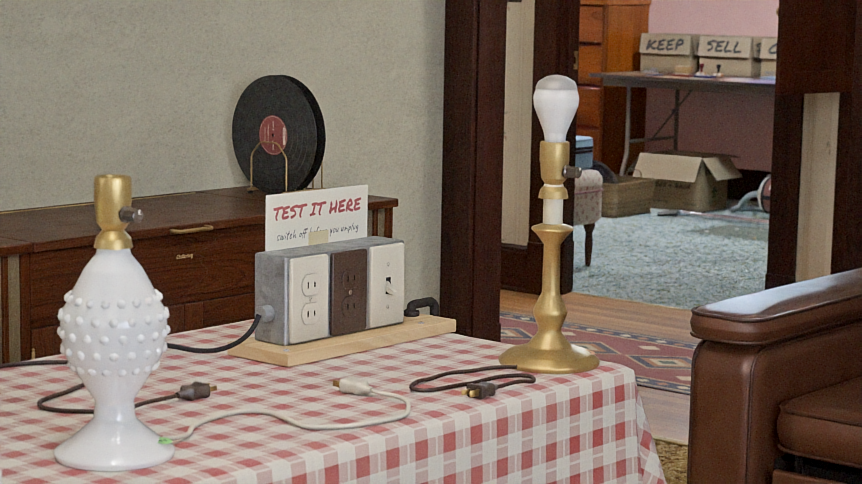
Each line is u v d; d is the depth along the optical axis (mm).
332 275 2428
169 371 2306
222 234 4076
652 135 10854
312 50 4897
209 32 4603
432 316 2614
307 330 2400
